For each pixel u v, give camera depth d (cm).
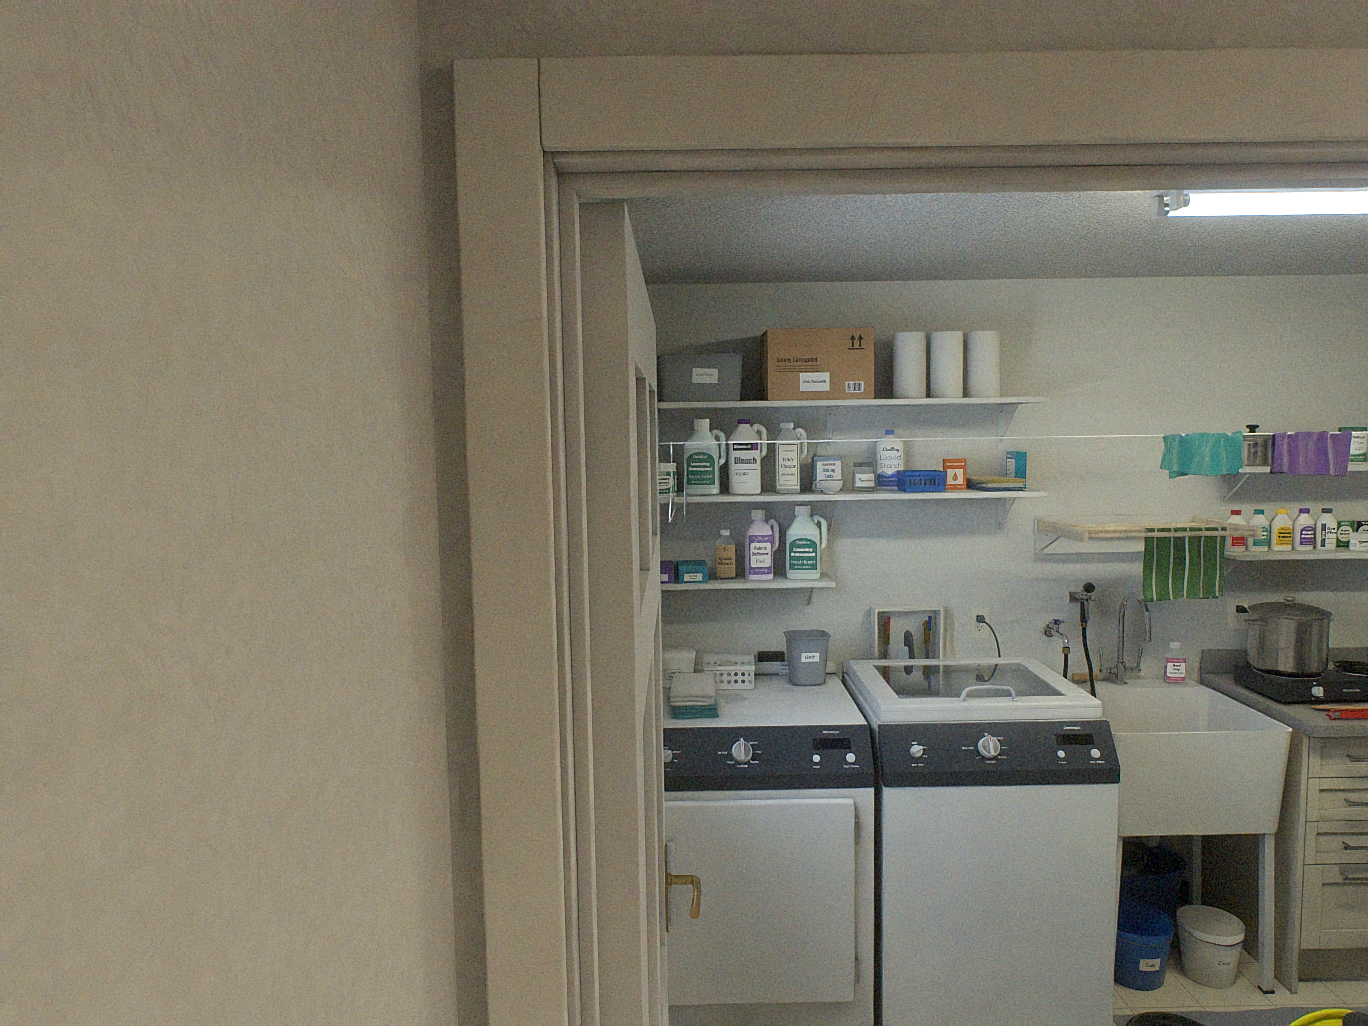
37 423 25.2
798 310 331.4
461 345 65.3
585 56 62.4
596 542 77.1
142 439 30.1
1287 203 187.8
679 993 266.8
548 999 68.2
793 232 245.3
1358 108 63.0
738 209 218.5
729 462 320.1
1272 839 290.1
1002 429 335.4
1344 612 343.1
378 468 53.5
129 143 29.7
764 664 328.1
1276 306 332.8
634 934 80.2
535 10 63.3
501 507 64.9
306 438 43.3
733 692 306.1
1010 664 320.7
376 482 53.1
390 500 55.6
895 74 62.5
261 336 38.8
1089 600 341.9
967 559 340.1
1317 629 304.2
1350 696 302.8
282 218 41.1
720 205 214.3
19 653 24.4
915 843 266.5
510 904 67.5
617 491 76.7
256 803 37.7
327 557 45.6
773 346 307.0
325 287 45.9
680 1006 270.3
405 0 60.4
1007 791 265.3
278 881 39.6
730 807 261.9
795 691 306.2
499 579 65.4
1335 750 288.0
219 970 34.5
